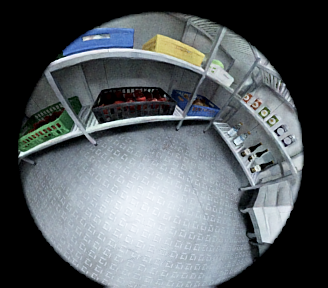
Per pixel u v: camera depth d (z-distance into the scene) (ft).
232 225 1.315
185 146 2.391
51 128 0.792
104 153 1.756
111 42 0.378
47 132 0.821
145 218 1.257
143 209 1.342
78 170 1.376
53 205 0.784
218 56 1.383
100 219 1.043
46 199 0.754
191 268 0.735
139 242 0.985
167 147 2.229
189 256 0.906
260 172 1.804
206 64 0.896
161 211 1.381
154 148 2.125
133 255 0.817
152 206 1.404
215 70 1.048
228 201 1.688
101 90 1.526
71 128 1.208
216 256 0.869
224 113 2.909
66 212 0.853
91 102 1.670
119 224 1.093
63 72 0.675
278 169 1.186
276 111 0.982
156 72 1.768
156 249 0.954
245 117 2.090
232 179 2.114
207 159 2.313
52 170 1.120
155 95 2.041
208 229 1.260
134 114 1.659
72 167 1.358
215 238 1.137
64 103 0.655
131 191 1.475
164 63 1.502
